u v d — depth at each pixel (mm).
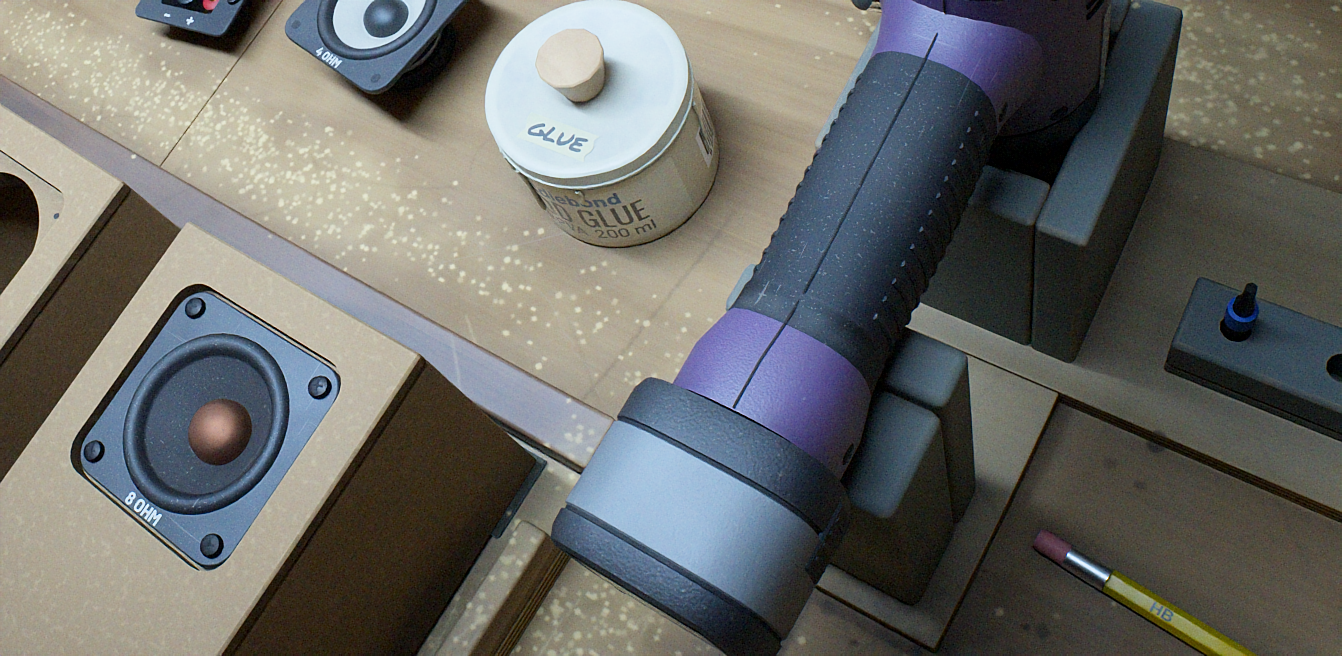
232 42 632
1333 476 322
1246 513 335
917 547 313
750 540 233
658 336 452
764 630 235
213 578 337
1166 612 325
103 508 364
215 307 393
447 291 501
